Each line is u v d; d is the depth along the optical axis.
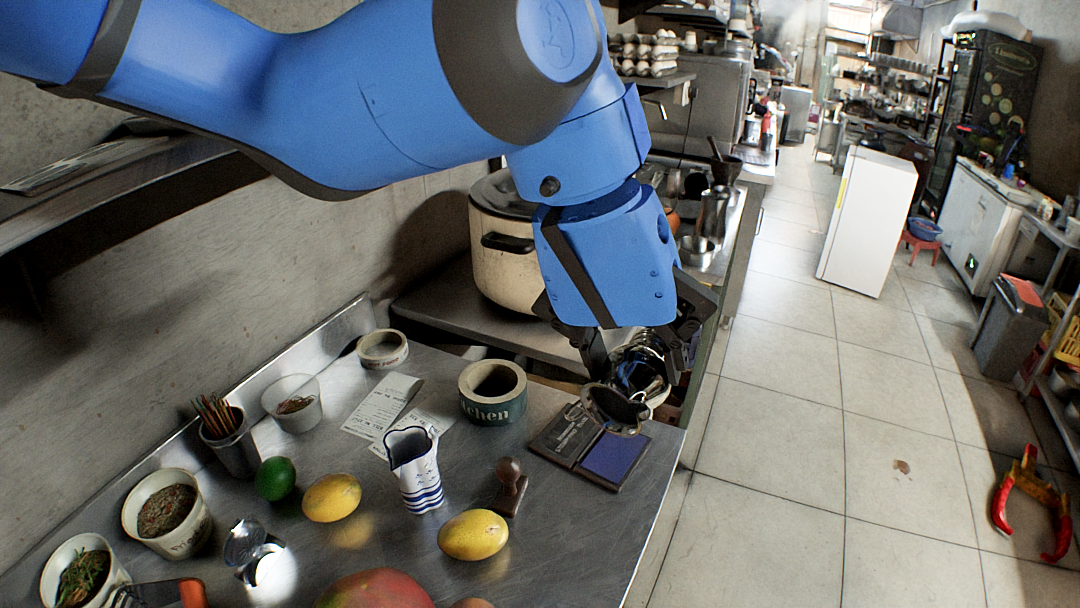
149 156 0.257
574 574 0.493
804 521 1.407
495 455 0.645
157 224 0.482
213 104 0.173
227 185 0.560
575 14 0.187
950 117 3.262
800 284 2.793
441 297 0.965
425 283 1.015
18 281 0.335
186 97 0.161
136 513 0.470
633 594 1.252
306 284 0.739
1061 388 1.468
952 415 1.743
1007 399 1.781
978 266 2.512
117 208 0.428
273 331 0.698
